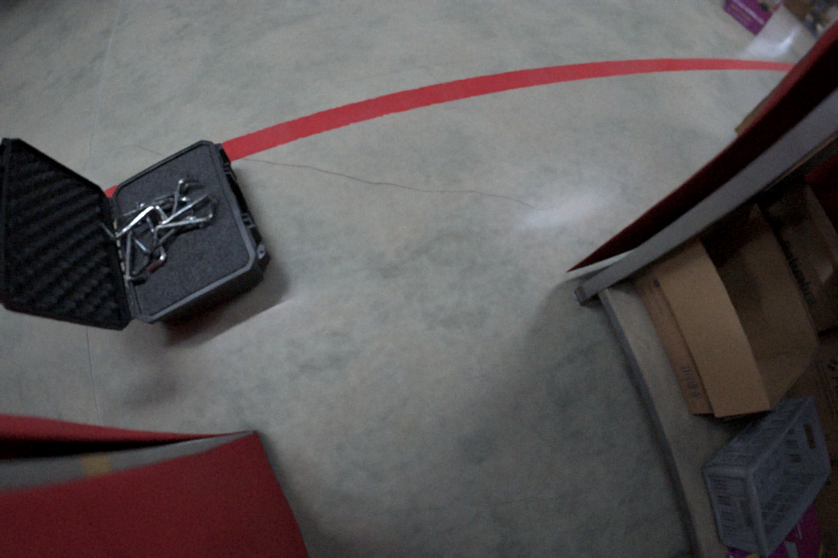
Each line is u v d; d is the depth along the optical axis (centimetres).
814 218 66.2
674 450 68.9
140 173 91.9
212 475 47.3
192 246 84.9
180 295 80.4
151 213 85.4
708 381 62.7
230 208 90.1
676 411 72.2
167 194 88.4
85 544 18.0
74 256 68.8
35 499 17.0
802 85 38.0
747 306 73.8
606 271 81.2
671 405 72.8
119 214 87.9
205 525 34.6
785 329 62.5
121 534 22.2
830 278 59.6
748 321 74.1
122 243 84.1
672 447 69.5
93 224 80.1
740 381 54.8
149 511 28.0
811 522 48.6
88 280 69.8
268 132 115.3
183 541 28.9
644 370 75.9
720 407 59.9
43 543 14.7
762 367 66.6
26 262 53.6
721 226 74.9
